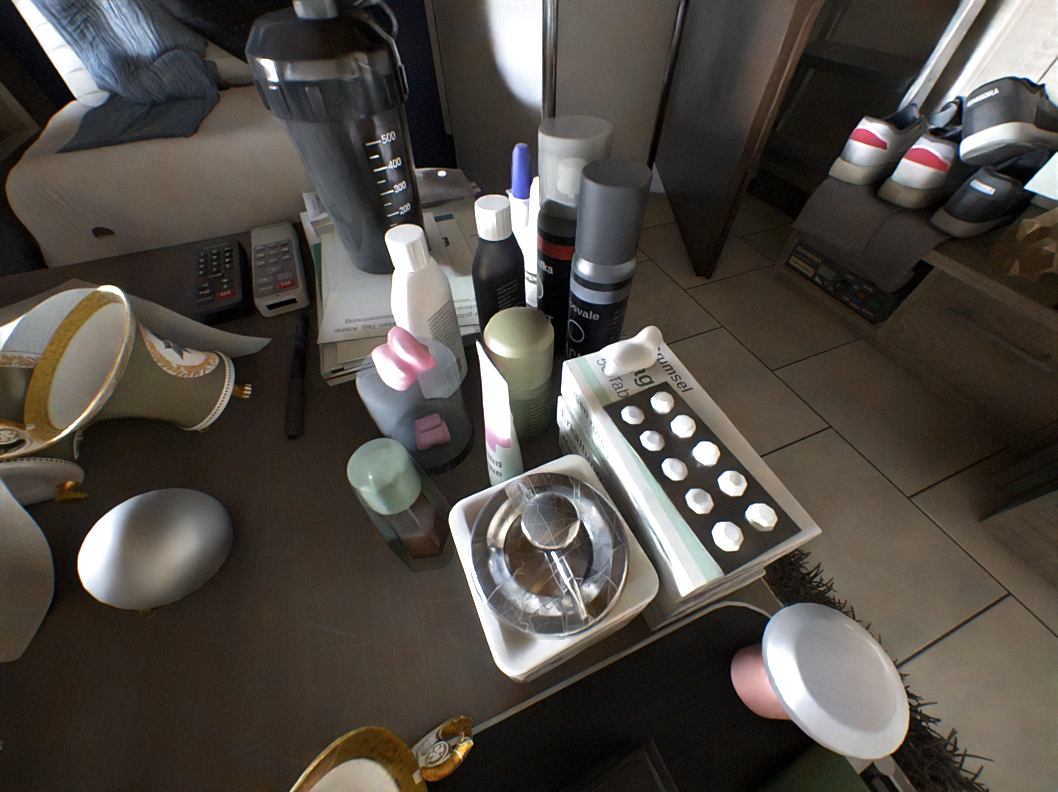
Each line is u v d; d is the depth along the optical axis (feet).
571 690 0.616
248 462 0.899
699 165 3.785
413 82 3.924
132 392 0.733
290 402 0.962
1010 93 2.139
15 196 1.696
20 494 0.797
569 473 0.613
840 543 2.186
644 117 3.180
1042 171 2.121
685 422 0.605
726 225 3.334
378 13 3.481
